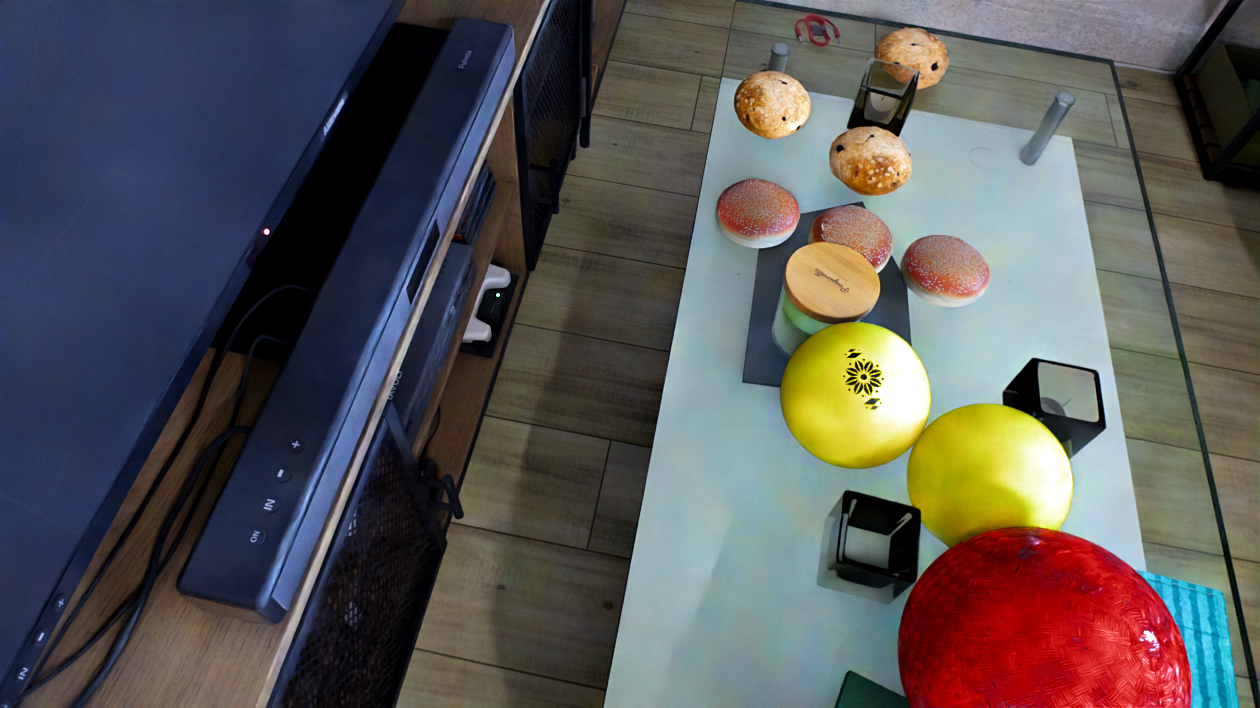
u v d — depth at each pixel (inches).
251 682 23.58
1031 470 27.93
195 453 27.49
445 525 45.81
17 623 20.17
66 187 19.29
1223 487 53.09
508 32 37.38
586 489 50.96
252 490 24.49
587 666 45.11
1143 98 75.31
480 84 35.18
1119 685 21.44
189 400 28.59
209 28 23.59
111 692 23.20
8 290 18.12
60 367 20.19
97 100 19.75
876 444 30.09
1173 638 22.66
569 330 57.53
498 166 47.18
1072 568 23.33
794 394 31.30
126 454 23.44
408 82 37.61
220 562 23.23
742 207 39.84
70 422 20.89
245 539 23.64
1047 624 22.28
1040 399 35.17
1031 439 28.50
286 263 31.46
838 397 29.90
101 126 20.06
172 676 23.54
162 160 22.65
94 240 20.58
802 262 34.34
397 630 38.60
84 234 20.18
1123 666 21.60
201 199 24.83
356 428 27.27
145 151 21.87
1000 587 23.51
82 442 21.48
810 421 30.75
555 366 55.83
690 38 76.59
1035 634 22.26
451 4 41.96
